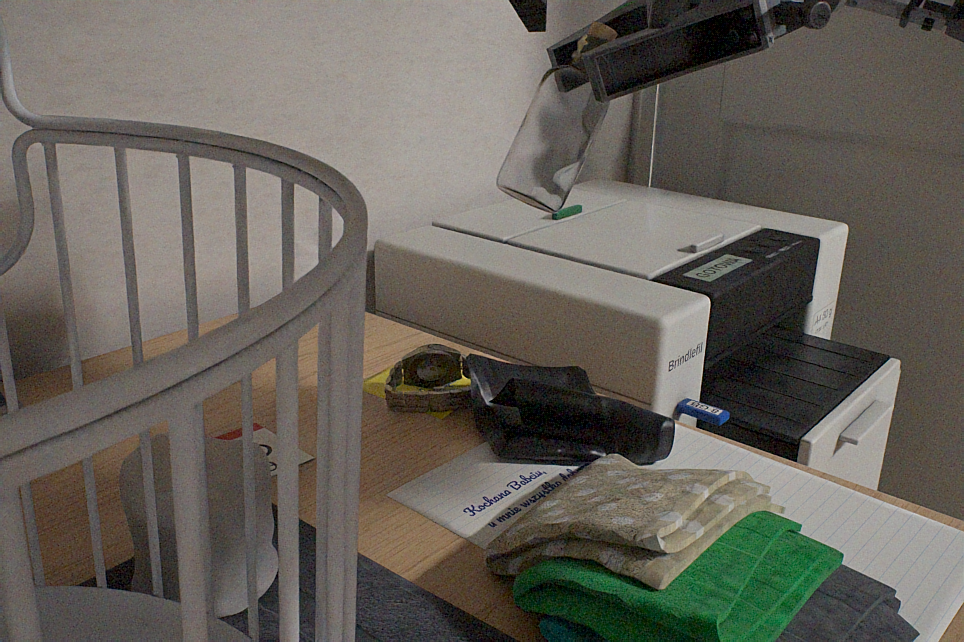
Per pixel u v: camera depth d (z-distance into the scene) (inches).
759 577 17.48
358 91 36.96
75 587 15.77
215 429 25.49
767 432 31.62
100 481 22.84
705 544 17.66
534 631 18.03
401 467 23.78
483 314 34.09
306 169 10.89
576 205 41.06
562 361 32.22
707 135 53.20
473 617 18.13
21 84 26.97
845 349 38.41
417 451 24.57
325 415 11.60
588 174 51.34
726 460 24.43
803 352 38.01
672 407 31.15
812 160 49.80
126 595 15.70
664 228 39.08
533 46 44.81
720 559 17.72
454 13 40.06
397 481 23.13
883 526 21.68
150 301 32.04
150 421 5.32
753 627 16.23
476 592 19.11
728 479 19.69
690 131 53.84
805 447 31.02
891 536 21.29
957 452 48.65
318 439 11.72
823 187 49.69
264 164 11.78
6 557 4.81
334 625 8.80
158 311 32.38
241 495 17.27
